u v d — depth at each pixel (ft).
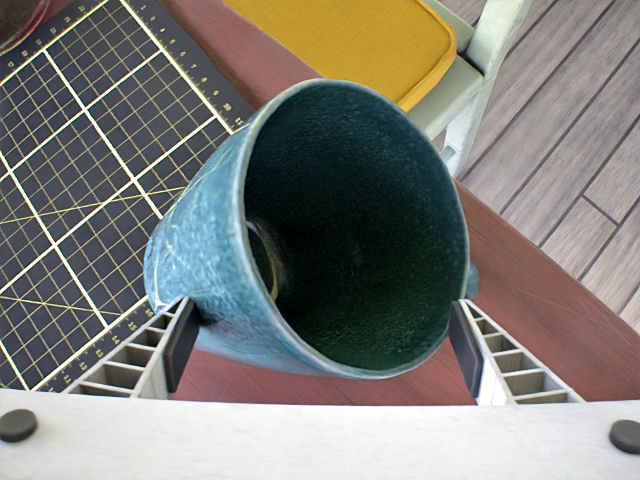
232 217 0.438
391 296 0.644
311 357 0.450
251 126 0.463
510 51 3.493
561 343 0.767
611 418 0.260
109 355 0.434
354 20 1.804
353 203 0.695
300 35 1.797
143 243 0.838
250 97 0.888
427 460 0.238
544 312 0.779
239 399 0.787
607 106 3.361
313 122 0.591
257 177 0.702
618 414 0.263
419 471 0.232
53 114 0.902
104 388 0.391
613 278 3.131
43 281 0.838
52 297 0.831
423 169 0.617
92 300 0.825
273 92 0.886
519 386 0.419
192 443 0.247
